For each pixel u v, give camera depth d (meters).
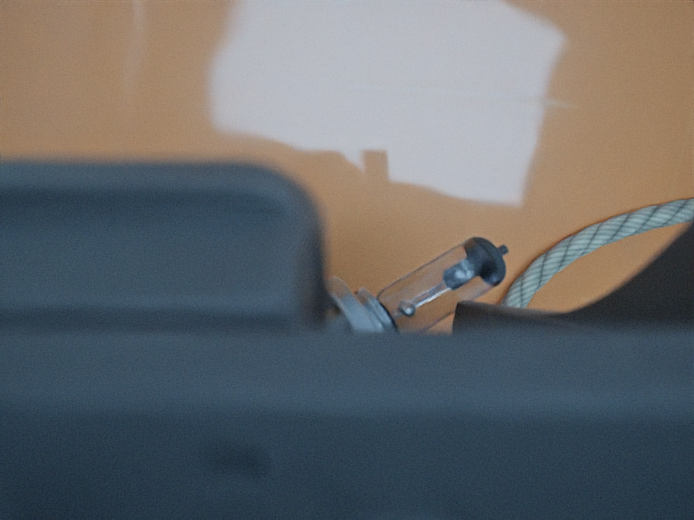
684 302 0.050
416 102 0.226
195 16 0.213
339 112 0.225
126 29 0.213
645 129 0.234
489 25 0.221
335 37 0.218
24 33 0.211
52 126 0.219
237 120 0.223
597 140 0.234
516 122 0.230
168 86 0.219
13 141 0.220
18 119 0.218
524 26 0.222
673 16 0.224
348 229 0.237
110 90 0.218
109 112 0.219
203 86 0.219
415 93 0.225
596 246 0.234
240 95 0.221
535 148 0.233
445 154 0.232
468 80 0.225
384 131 0.228
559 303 0.251
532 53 0.224
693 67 0.230
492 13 0.220
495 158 0.233
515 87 0.227
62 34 0.212
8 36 0.211
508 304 0.239
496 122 0.230
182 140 0.224
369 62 0.221
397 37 0.220
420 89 0.225
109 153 0.223
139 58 0.215
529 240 0.243
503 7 0.219
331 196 0.233
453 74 0.224
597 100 0.230
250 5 0.213
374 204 0.235
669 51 0.227
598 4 0.221
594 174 0.238
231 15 0.214
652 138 0.236
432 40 0.221
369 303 0.140
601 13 0.222
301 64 0.220
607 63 0.227
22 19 0.210
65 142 0.221
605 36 0.224
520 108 0.229
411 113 0.227
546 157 0.235
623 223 0.233
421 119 0.228
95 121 0.220
